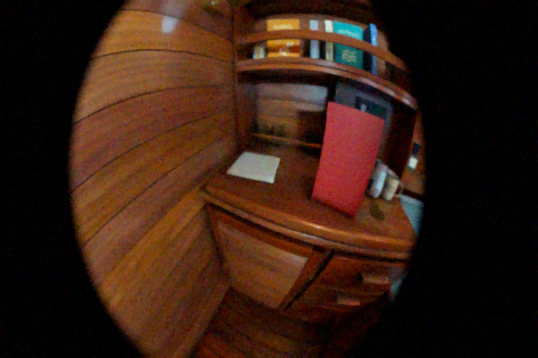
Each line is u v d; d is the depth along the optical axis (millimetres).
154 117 223
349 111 201
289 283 380
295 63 354
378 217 229
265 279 446
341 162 249
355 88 334
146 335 159
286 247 302
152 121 220
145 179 224
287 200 349
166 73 221
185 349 333
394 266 129
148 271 225
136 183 202
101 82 88
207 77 352
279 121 697
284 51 451
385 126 297
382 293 166
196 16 233
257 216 310
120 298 123
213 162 468
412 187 211
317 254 258
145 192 226
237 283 649
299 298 394
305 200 342
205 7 237
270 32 350
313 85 533
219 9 296
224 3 303
